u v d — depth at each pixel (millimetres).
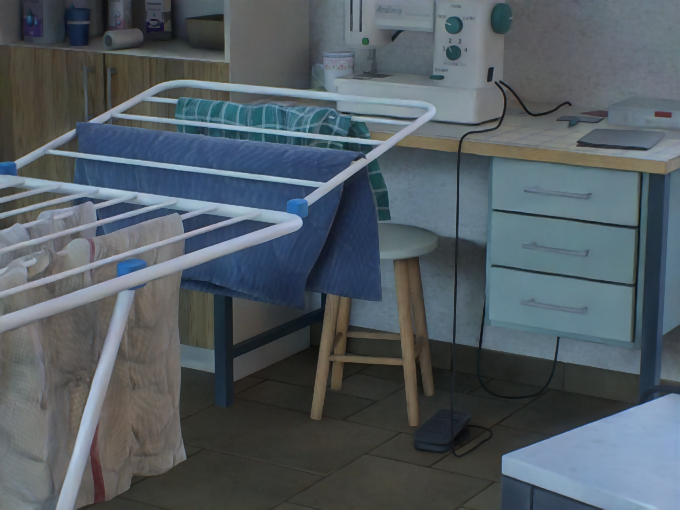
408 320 4031
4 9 4635
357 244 2298
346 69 4298
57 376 1942
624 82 4118
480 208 4404
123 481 2067
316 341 4761
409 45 4417
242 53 4289
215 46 4482
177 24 4773
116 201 2216
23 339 1843
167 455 2138
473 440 4012
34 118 4612
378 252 2290
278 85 4451
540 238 3660
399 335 4261
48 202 2202
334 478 3767
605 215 3566
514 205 3677
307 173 2288
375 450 3944
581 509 1265
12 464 1861
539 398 4322
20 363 1847
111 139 2466
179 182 2408
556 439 1351
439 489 3703
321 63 4574
